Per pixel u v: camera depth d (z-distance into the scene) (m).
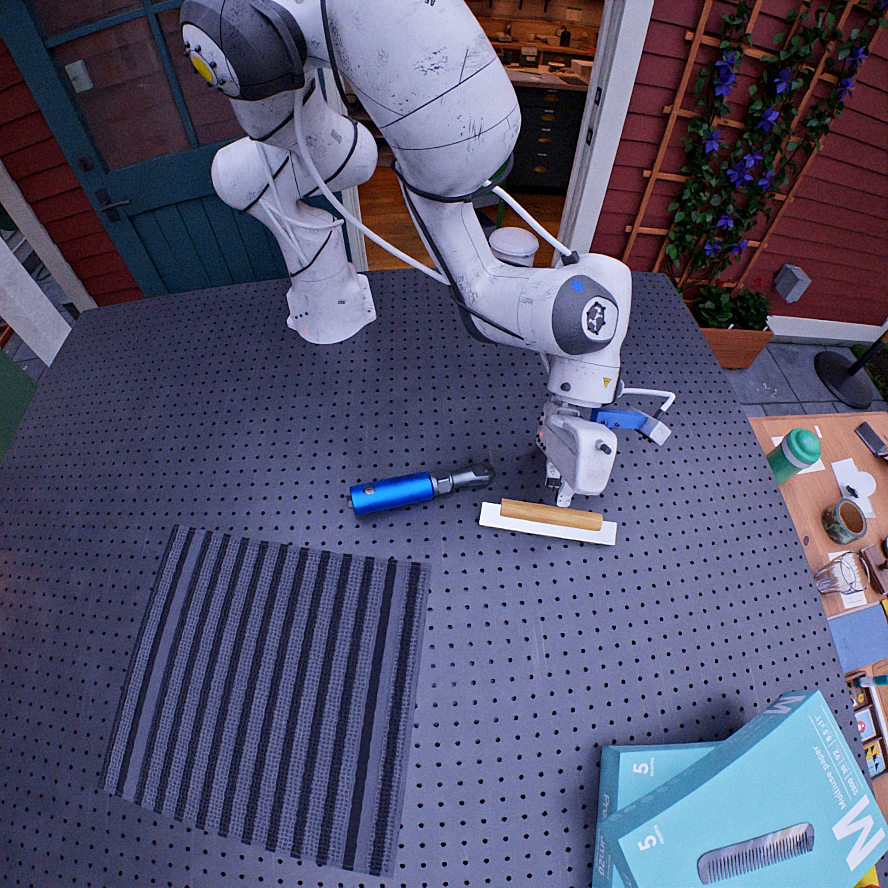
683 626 0.513
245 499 0.622
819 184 1.278
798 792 0.295
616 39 0.934
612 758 0.401
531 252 1.846
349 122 0.505
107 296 1.610
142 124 1.040
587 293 0.394
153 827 0.367
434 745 0.445
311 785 0.412
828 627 0.490
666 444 0.673
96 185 1.014
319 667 0.492
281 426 0.694
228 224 1.281
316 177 0.371
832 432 0.886
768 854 0.265
